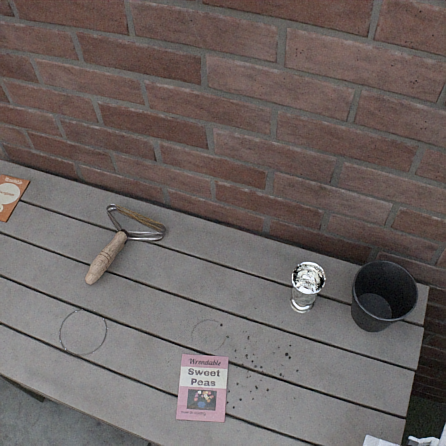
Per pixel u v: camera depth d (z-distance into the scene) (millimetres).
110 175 1058
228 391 841
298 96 685
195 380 849
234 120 777
